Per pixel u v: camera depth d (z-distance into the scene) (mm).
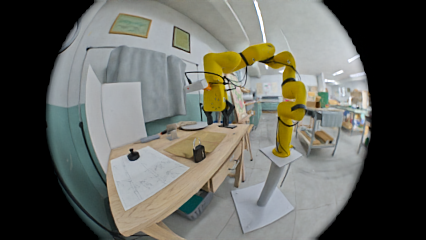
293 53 2179
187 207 557
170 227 352
